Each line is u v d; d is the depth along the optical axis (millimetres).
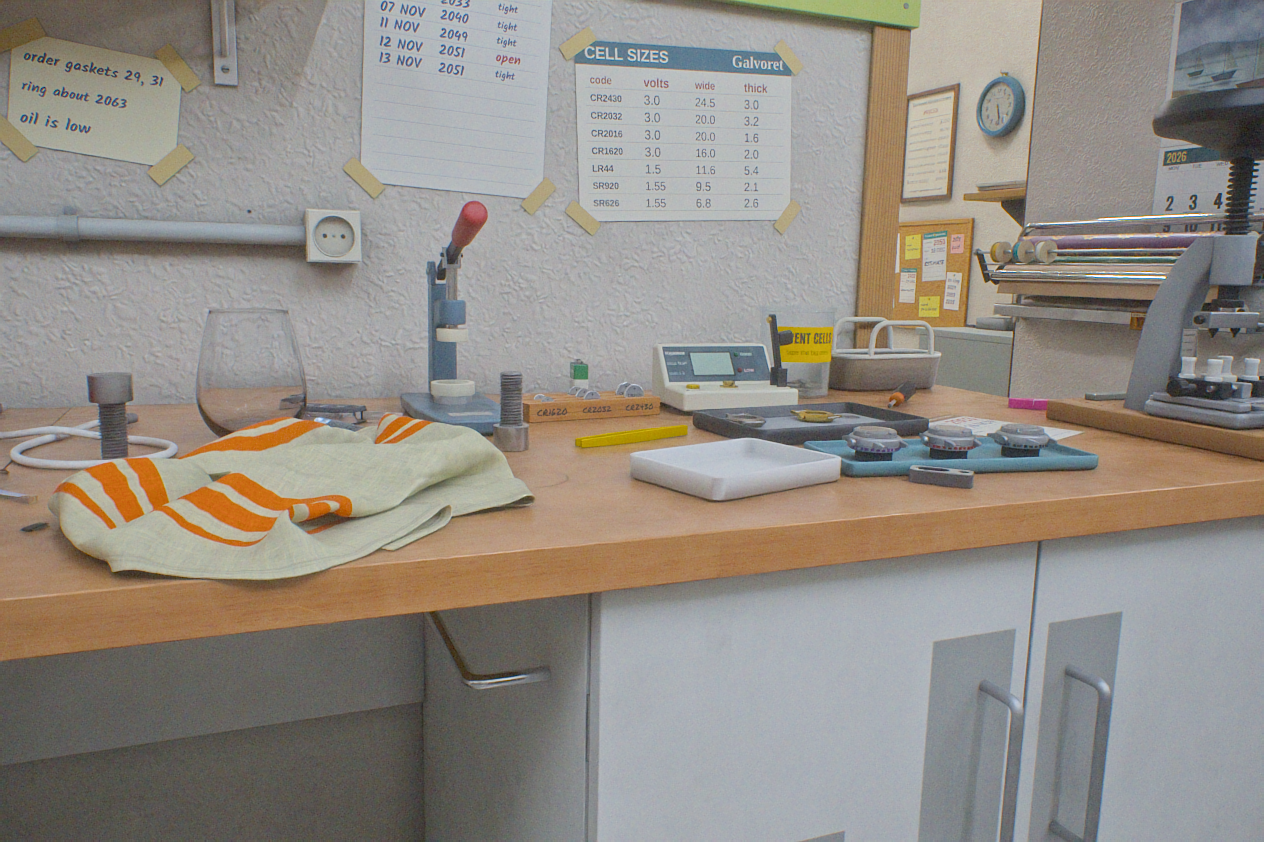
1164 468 788
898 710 666
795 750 637
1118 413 962
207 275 1018
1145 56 2159
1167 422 912
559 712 644
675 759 601
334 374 1085
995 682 698
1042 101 2438
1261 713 827
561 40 1123
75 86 944
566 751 633
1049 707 724
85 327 982
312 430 711
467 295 1128
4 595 434
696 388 1022
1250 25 1930
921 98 4051
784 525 587
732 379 1080
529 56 1110
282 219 1038
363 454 613
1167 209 2119
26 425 866
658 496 651
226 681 1062
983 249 3759
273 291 1046
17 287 954
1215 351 2034
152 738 1042
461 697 950
